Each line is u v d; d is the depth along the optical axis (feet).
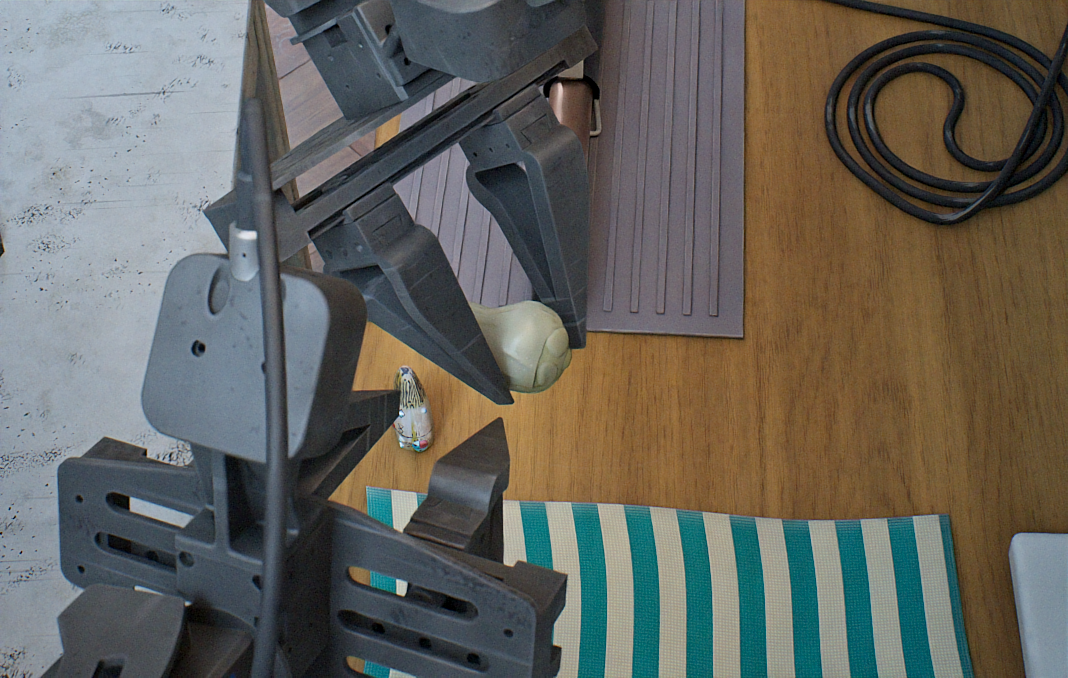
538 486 3.145
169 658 1.563
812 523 3.066
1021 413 3.206
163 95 3.963
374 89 2.134
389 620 1.749
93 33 4.099
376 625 1.829
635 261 3.445
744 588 2.992
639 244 3.471
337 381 1.609
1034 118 3.620
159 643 1.584
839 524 3.063
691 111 3.693
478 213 3.542
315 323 1.573
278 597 1.405
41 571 3.208
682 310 3.371
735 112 3.693
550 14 1.924
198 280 1.611
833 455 3.164
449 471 1.849
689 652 2.926
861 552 3.027
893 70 3.739
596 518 3.088
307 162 2.052
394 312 2.206
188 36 4.081
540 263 2.301
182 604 1.635
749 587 2.993
